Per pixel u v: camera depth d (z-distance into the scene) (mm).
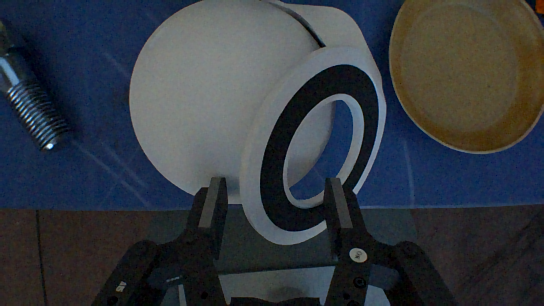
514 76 271
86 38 260
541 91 255
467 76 269
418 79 267
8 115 258
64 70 260
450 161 274
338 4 267
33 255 829
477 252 878
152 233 544
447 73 269
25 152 260
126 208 265
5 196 260
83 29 259
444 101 269
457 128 269
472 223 875
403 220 561
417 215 868
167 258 132
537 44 255
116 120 262
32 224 827
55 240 831
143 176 264
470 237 876
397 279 130
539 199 279
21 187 260
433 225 871
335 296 107
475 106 270
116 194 264
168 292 547
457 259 876
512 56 270
